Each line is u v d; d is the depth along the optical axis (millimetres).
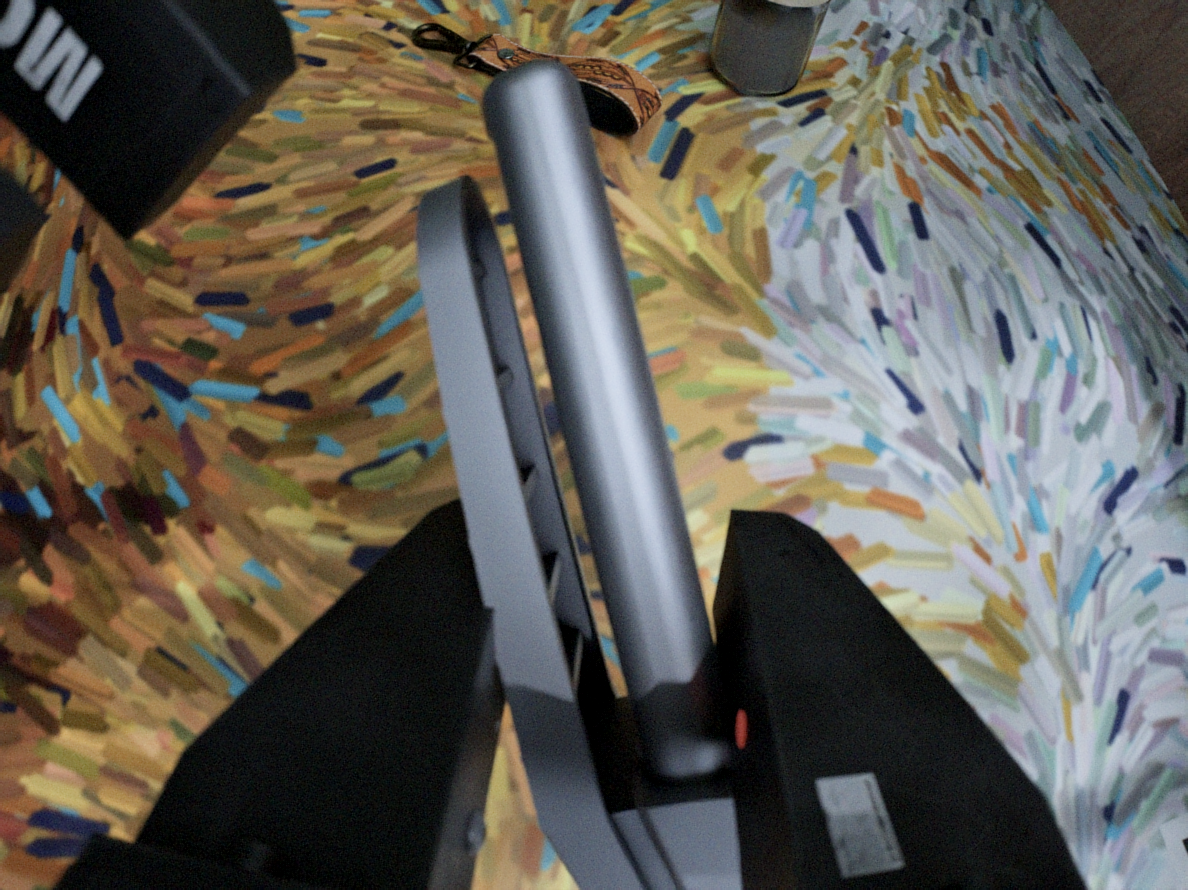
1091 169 363
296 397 282
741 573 98
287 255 306
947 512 278
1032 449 291
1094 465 290
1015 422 295
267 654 244
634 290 307
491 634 87
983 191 345
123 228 57
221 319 293
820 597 92
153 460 268
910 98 367
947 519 277
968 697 251
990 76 385
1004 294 320
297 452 273
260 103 56
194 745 65
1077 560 273
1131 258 339
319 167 325
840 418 291
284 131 334
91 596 245
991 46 398
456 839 66
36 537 252
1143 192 361
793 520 109
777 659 82
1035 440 293
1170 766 240
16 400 273
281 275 302
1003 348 309
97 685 233
